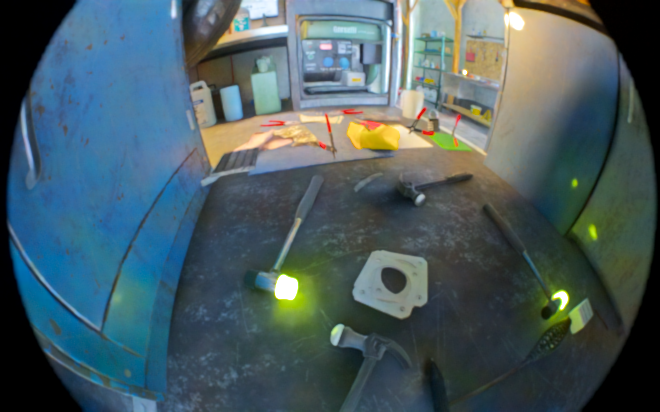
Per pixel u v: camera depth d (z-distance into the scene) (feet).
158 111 0.655
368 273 0.794
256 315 0.715
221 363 0.528
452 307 0.700
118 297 0.326
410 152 1.916
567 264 0.677
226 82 4.333
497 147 1.524
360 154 1.830
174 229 0.788
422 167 1.667
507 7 0.666
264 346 0.612
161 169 0.708
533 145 1.092
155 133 0.649
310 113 3.195
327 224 1.141
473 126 9.818
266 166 1.692
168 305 0.586
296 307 0.754
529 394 0.234
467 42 8.595
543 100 0.841
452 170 1.637
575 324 0.326
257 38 2.431
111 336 0.223
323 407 0.432
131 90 0.427
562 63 0.479
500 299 0.672
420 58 14.110
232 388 0.454
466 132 8.519
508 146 1.383
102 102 0.282
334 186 1.442
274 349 0.606
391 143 1.947
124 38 0.265
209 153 2.093
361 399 0.453
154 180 0.649
